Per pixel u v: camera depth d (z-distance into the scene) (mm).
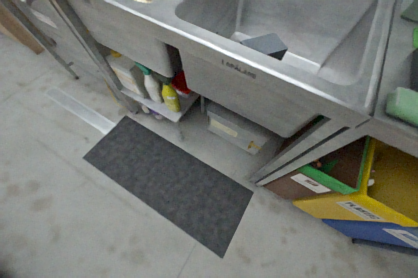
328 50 695
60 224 986
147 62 675
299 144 518
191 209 1044
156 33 434
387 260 972
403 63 373
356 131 368
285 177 813
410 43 406
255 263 941
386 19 447
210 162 1187
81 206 1032
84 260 917
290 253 968
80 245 946
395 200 661
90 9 586
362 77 349
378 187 762
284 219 1045
